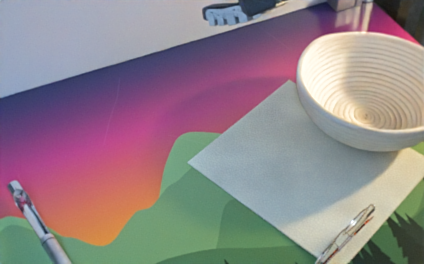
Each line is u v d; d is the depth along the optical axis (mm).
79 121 913
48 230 761
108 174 837
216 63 997
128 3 934
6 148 879
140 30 979
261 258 734
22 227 780
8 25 874
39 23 893
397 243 742
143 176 832
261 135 875
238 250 744
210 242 753
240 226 768
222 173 827
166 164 846
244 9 437
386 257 729
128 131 894
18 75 942
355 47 923
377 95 918
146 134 889
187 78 973
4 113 931
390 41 906
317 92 896
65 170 845
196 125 898
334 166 829
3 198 814
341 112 890
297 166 831
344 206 781
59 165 852
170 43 1025
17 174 843
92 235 767
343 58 926
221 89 952
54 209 798
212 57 1008
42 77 963
